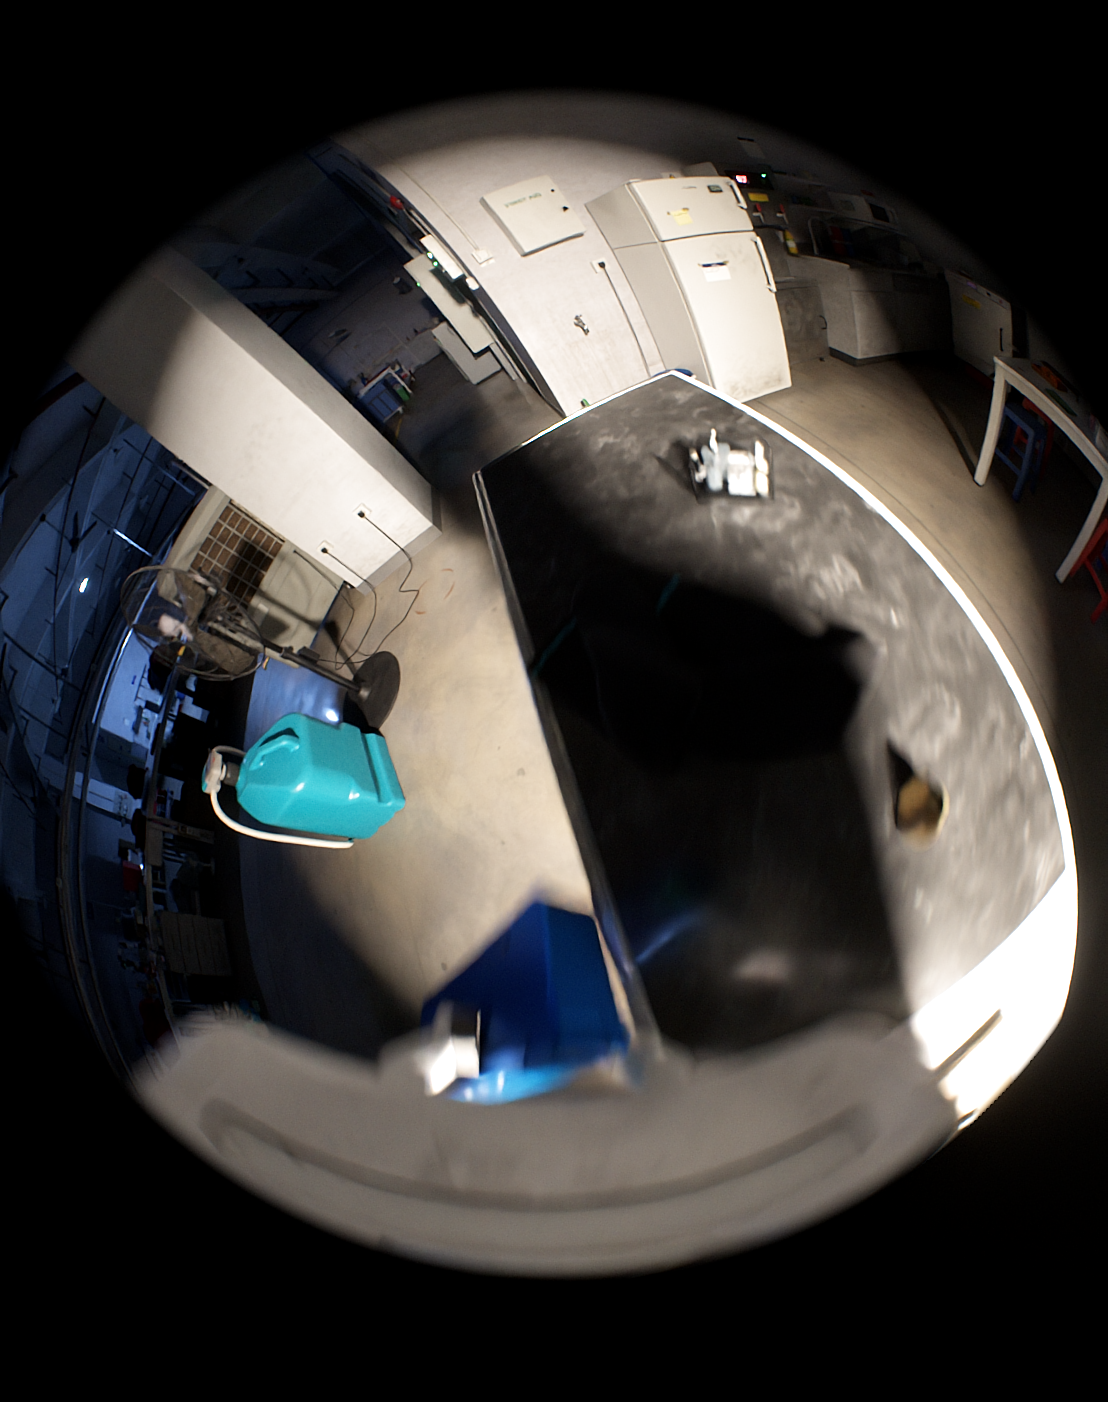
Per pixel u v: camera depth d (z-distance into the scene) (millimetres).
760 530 302
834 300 985
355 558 2195
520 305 1323
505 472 531
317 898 1613
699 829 240
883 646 198
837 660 209
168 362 541
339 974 1357
